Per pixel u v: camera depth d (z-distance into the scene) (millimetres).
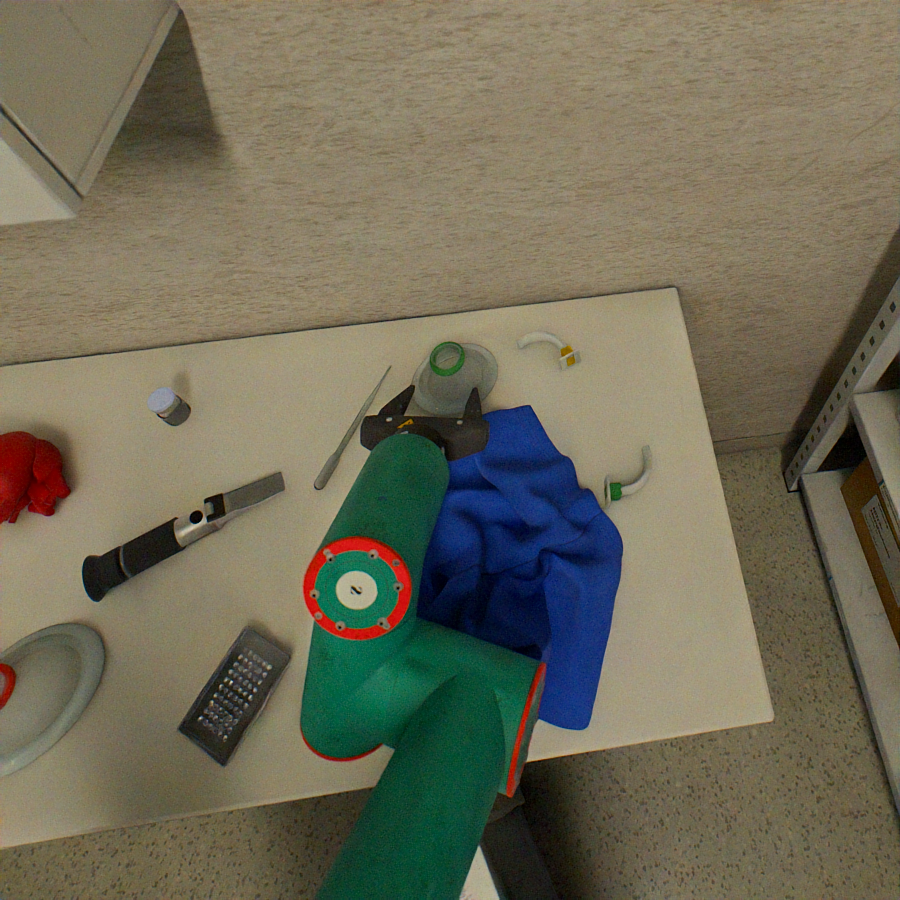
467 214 776
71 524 750
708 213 833
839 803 1121
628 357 872
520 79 638
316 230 764
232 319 876
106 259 756
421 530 534
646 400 833
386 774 439
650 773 1150
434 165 710
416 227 783
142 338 883
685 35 623
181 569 719
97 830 587
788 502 1432
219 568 719
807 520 1408
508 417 809
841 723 1189
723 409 1316
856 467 1366
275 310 873
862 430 1045
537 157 720
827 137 755
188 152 654
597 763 1159
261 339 898
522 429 805
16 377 868
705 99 687
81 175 407
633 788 1137
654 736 622
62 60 400
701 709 634
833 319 1088
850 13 628
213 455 798
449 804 419
